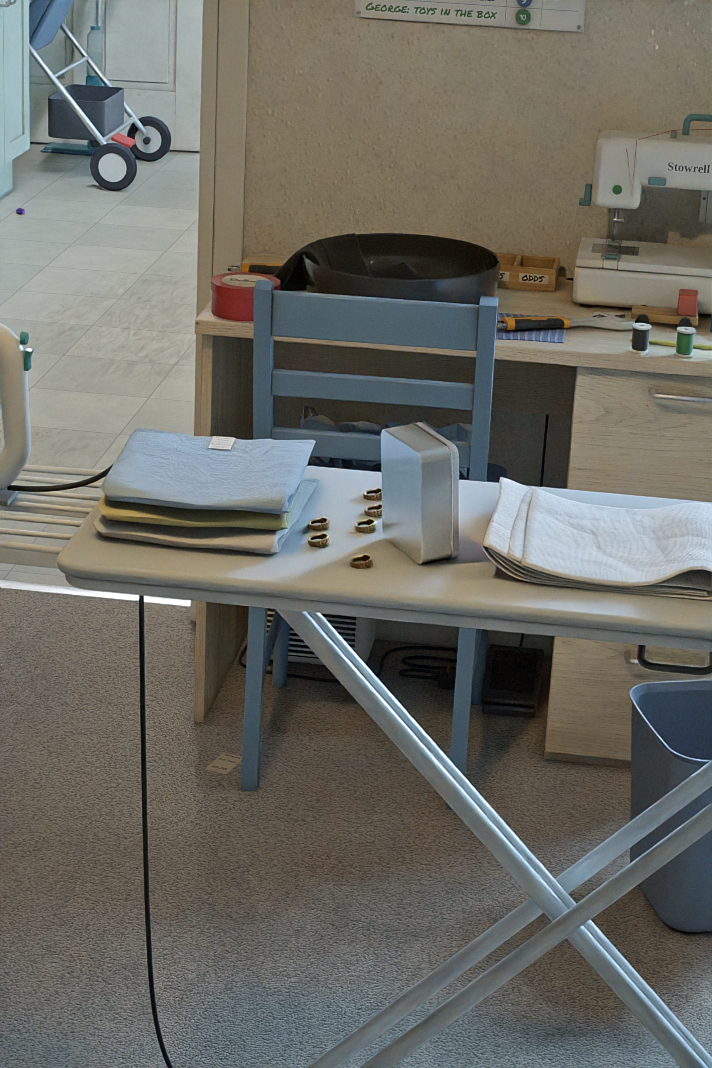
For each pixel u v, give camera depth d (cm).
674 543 226.3
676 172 374.3
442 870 348.0
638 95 389.6
